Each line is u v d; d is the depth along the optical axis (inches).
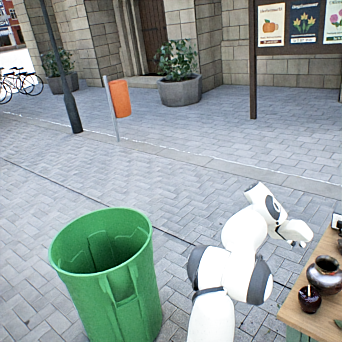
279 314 48.26
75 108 239.27
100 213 83.79
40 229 133.25
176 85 266.08
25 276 108.62
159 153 189.34
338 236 61.74
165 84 268.56
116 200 146.47
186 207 133.56
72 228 80.41
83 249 84.33
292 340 50.21
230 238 31.41
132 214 82.13
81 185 165.01
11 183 178.84
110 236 87.25
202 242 112.24
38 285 103.90
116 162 185.94
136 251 87.24
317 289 48.43
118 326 70.84
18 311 95.23
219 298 28.17
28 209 149.75
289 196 130.81
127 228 85.48
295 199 128.25
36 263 113.94
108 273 62.60
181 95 269.98
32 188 169.59
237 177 150.71
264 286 28.10
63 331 86.88
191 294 92.36
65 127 265.75
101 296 65.62
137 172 170.35
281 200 128.97
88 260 86.31
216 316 27.11
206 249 31.54
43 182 174.37
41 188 168.04
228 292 29.23
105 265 89.61
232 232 31.39
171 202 138.63
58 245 75.81
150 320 77.00
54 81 395.89
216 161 169.39
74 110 238.88
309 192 131.49
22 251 121.38
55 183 171.34
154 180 159.29
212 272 29.71
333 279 47.56
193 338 28.36
